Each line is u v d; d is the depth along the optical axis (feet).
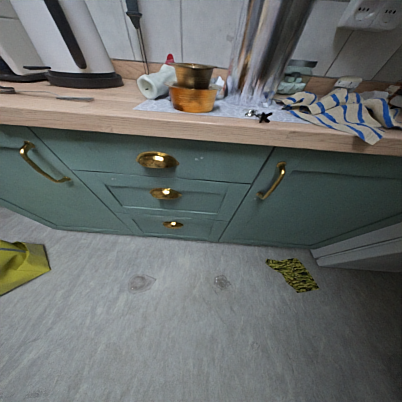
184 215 2.010
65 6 0.923
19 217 3.488
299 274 2.932
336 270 3.048
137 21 1.224
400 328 2.434
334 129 0.865
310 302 2.619
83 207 2.050
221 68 1.578
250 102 1.068
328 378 2.005
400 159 1.012
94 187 1.560
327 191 1.395
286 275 2.863
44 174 1.230
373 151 0.906
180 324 2.306
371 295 2.757
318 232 2.268
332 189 1.365
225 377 1.957
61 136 1.031
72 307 2.375
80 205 2.002
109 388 1.840
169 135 0.903
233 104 1.114
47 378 1.866
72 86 1.191
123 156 1.154
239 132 0.856
